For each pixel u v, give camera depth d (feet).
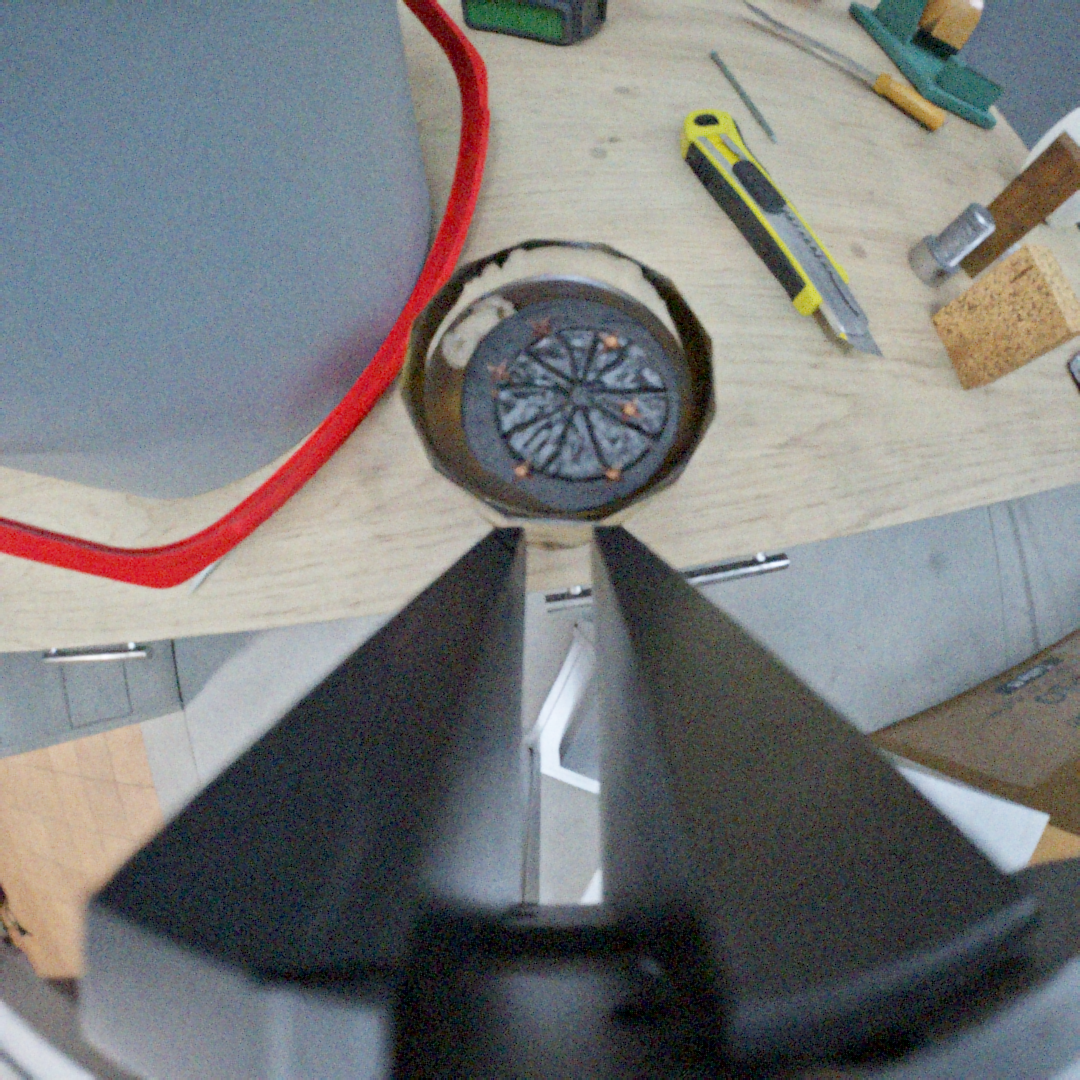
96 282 0.233
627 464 0.426
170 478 0.560
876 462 0.688
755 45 0.839
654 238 0.733
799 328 0.715
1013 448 0.695
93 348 0.277
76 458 0.391
